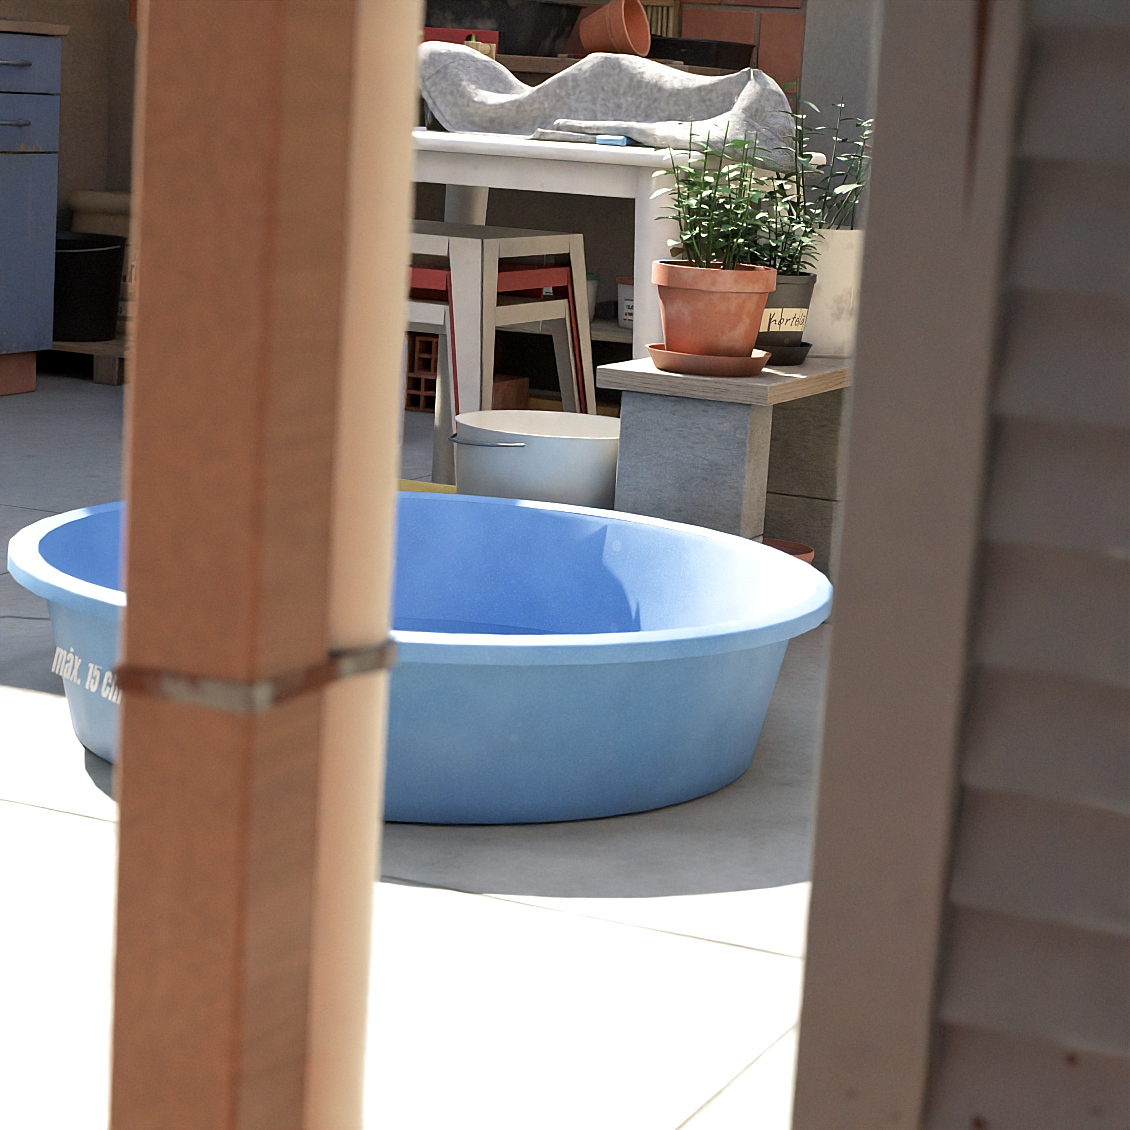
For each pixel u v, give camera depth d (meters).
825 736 1.217
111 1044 1.197
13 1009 2.175
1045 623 1.183
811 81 6.250
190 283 1.124
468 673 2.725
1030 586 1.191
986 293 1.158
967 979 1.221
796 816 2.922
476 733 2.754
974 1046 1.235
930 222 1.163
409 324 4.286
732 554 3.385
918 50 1.155
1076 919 1.188
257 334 1.114
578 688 2.767
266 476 1.127
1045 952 1.213
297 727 1.182
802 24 6.246
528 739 2.772
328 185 1.144
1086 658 1.172
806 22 6.235
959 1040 1.238
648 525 3.507
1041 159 1.167
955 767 1.198
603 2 6.450
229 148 1.107
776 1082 2.120
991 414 1.176
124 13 6.998
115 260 6.566
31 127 6.016
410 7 1.187
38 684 3.312
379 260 1.198
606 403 6.379
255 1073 1.187
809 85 6.254
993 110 1.145
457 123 4.133
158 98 1.118
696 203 3.556
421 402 6.288
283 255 1.116
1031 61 1.160
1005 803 1.215
